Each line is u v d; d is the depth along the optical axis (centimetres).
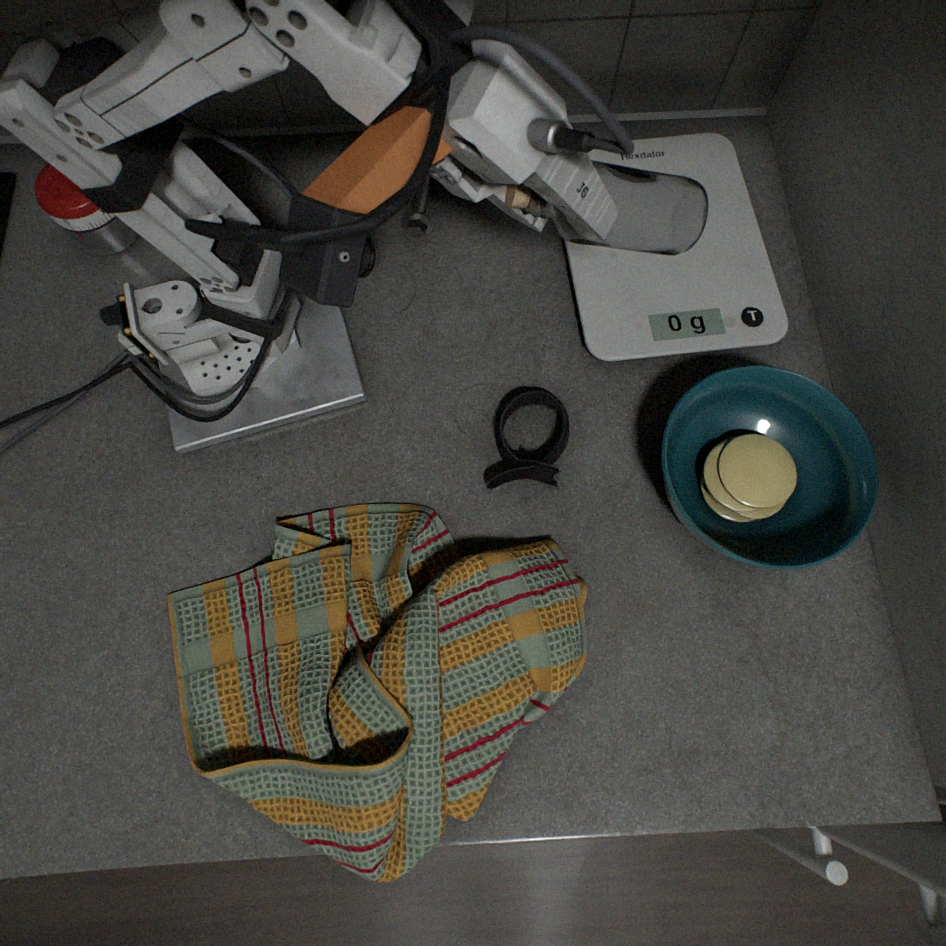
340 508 49.1
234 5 22.3
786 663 45.9
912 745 44.3
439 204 58.1
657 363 53.2
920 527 43.3
